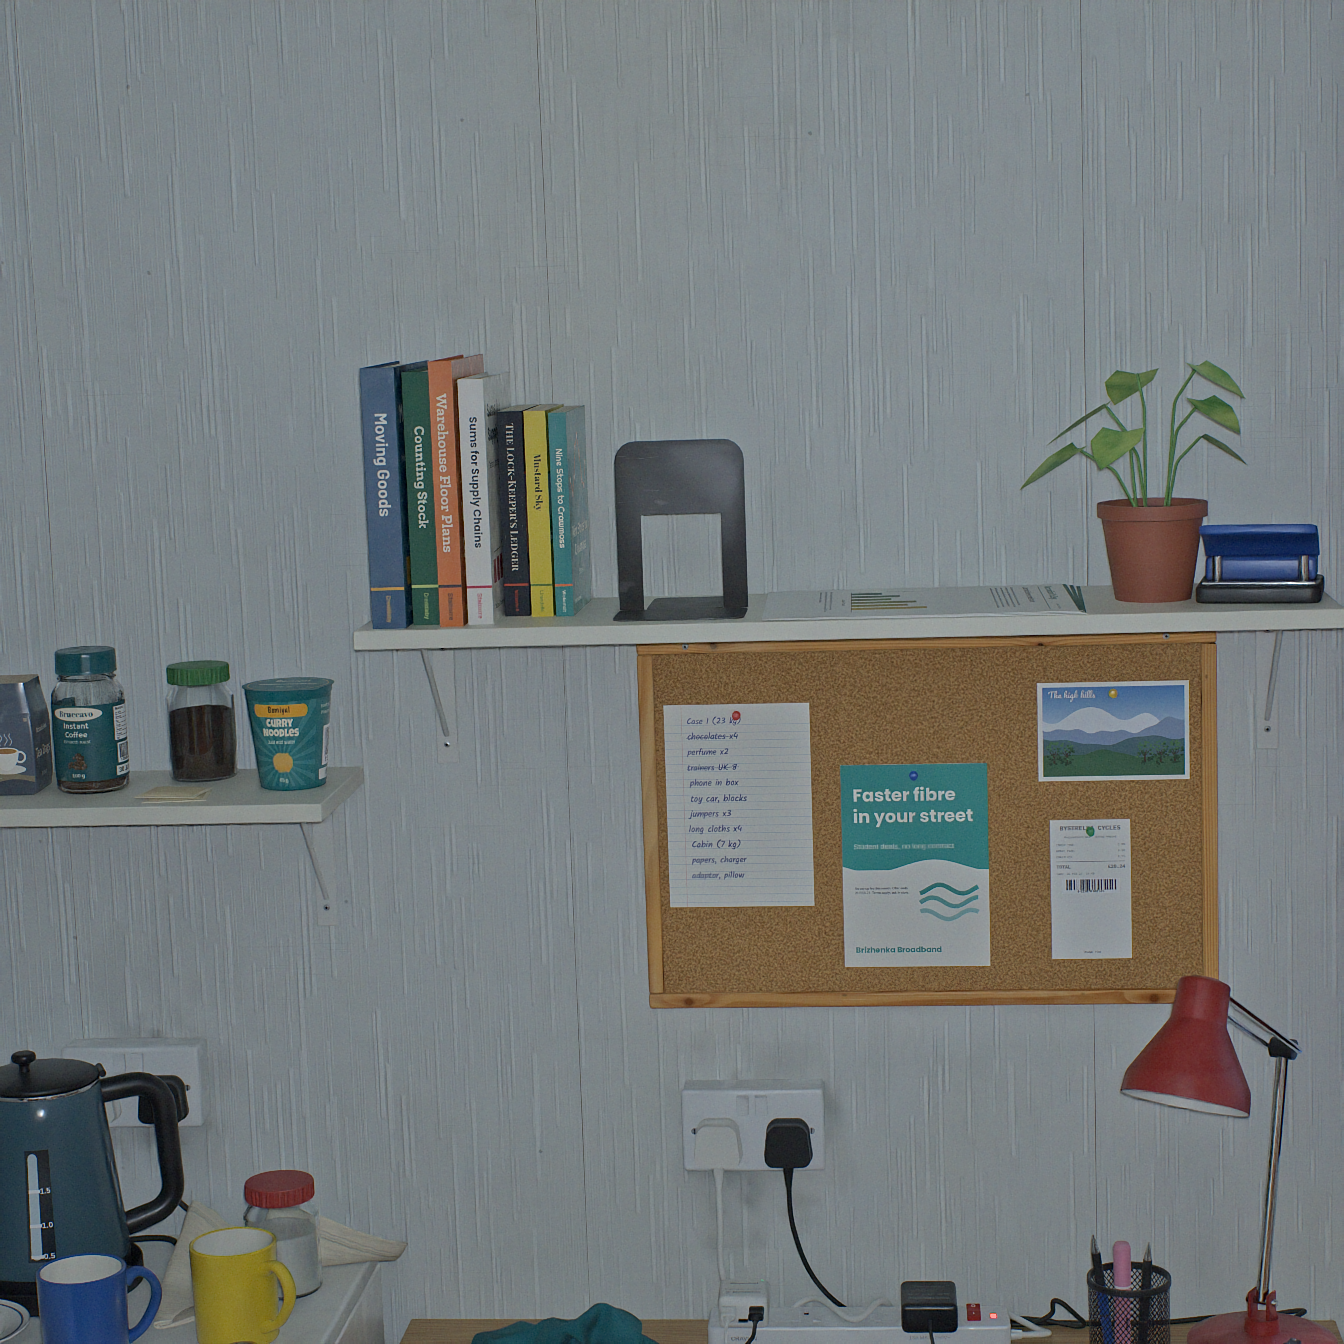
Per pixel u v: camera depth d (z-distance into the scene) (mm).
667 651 2802
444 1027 2899
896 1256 2891
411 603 2652
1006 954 2822
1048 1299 2882
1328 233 2698
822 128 2727
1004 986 2827
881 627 2567
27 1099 2694
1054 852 2801
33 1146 2696
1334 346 2713
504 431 2660
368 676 2851
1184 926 2801
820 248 2745
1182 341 2726
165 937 2913
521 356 2788
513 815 2859
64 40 2783
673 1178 2900
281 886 2893
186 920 2908
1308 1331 2748
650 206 2754
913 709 2794
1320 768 2775
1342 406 2721
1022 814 2800
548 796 2852
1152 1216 2859
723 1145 2822
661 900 2847
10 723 2757
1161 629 2544
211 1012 2920
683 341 2771
